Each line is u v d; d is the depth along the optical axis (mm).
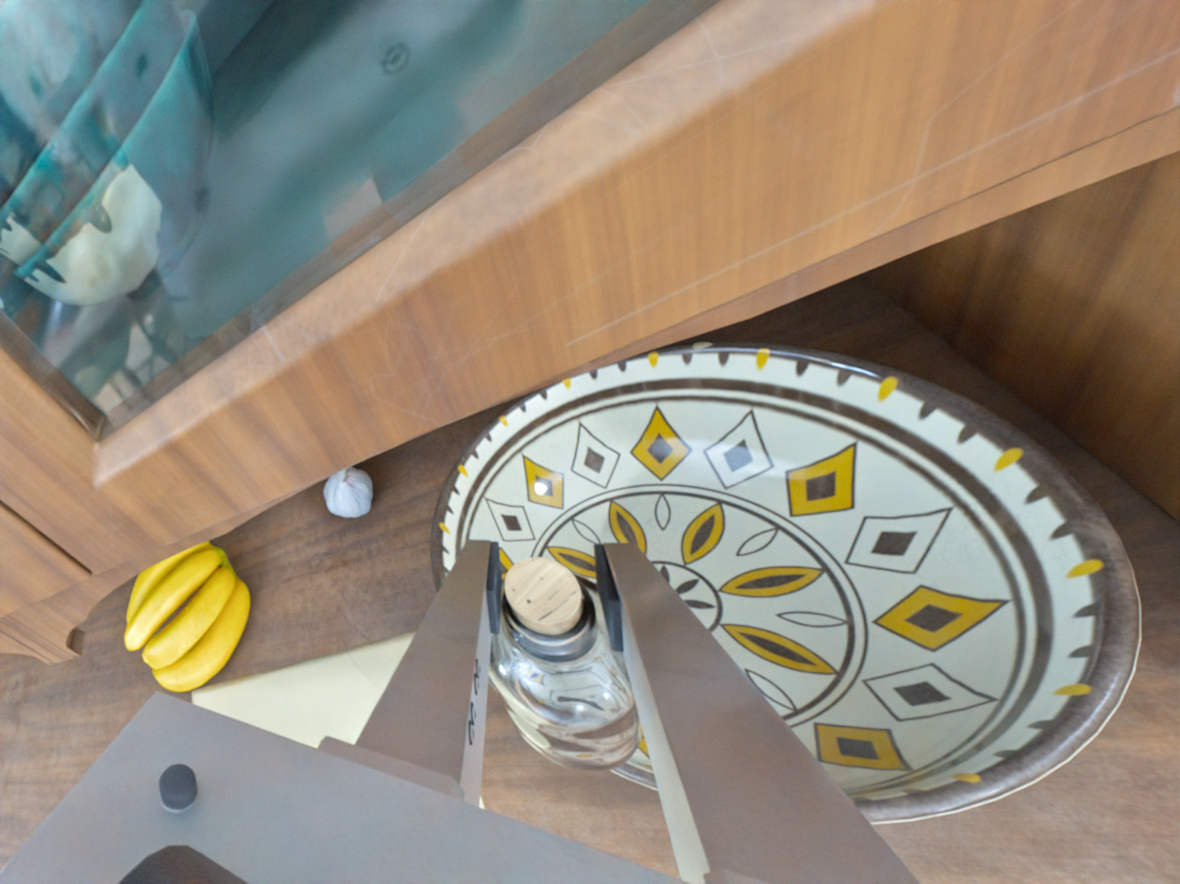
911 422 231
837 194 66
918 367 280
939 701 215
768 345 269
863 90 59
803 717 248
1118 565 175
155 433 126
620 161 68
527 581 122
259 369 106
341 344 95
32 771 729
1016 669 195
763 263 73
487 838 51
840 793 59
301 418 110
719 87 61
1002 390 256
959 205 81
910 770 204
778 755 65
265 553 581
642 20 68
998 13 53
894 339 291
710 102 62
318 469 121
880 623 242
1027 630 195
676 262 75
